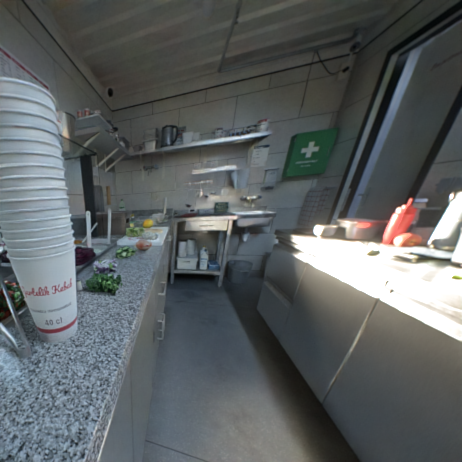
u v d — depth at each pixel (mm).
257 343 1515
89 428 171
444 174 1094
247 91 2030
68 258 244
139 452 674
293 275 1230
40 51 1236
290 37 1658
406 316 622
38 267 224
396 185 1425
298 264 1187
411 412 593
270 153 2153
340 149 1832
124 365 264
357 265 789
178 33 1549
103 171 2356
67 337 286
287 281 1291
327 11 1434
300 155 1989
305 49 1746
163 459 884
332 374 887
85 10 1286
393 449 632
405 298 650
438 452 529
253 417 1022
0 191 193
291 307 1250
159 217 1498
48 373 231
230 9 1354
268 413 1035
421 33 1247
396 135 1484
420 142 1293
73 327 290
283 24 1521
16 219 203
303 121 1980
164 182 2606
